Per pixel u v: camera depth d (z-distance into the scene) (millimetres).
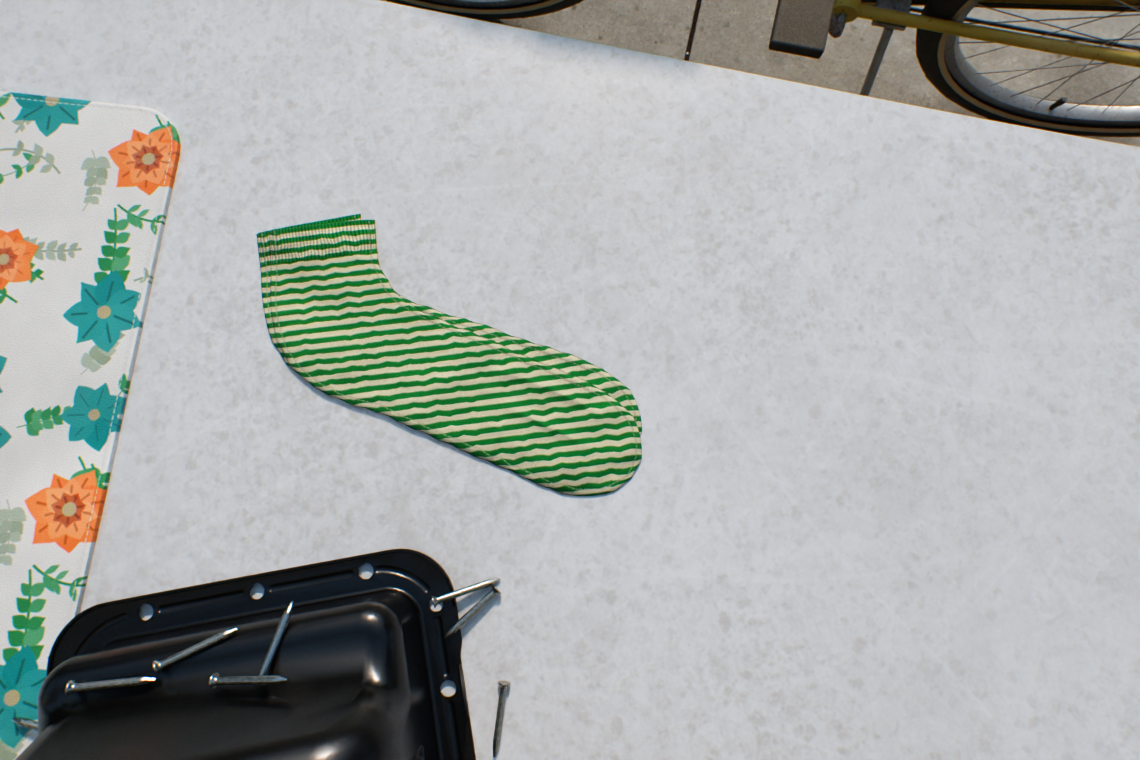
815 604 415
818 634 412
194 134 468
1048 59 1377
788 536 422
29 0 486
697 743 401
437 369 435
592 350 442
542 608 415
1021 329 445
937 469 429
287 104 472
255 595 416
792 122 470
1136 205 460
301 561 419
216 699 350
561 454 426
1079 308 448
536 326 445
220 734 322
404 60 478
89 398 433
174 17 484
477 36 482
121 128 465
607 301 448
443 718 401
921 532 423
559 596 416
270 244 451
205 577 417
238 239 455
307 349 438
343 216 458
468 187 462
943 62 1181
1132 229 457
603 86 475
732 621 413
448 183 462
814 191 462
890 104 473
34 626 409
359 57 479
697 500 426
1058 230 457
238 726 327
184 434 433
